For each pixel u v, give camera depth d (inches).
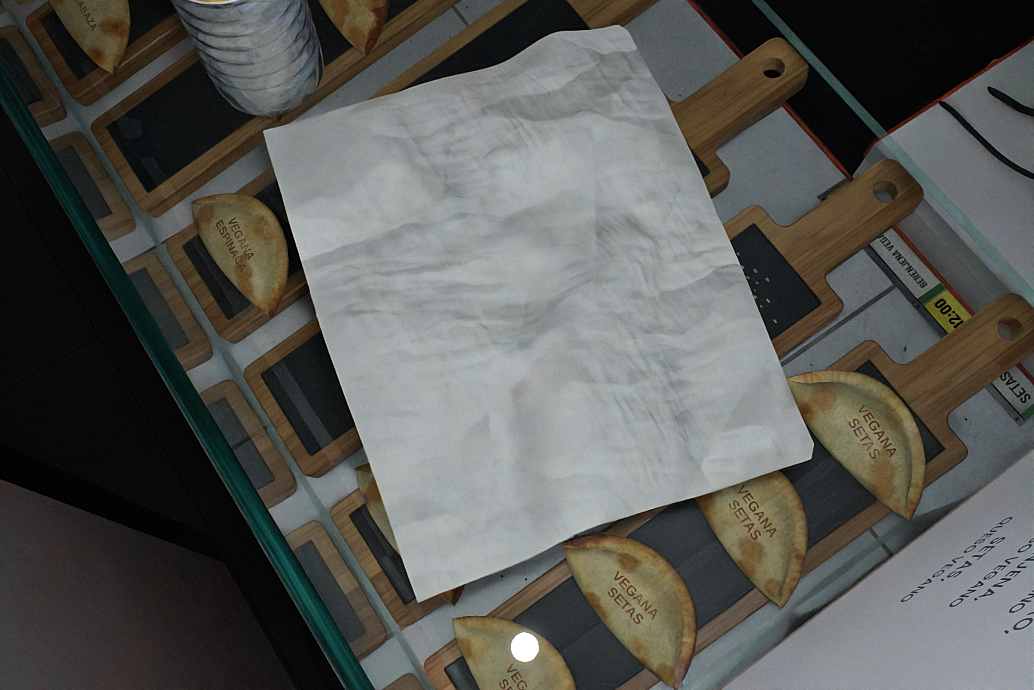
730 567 26.69
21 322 68.88
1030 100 32.62
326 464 29.16
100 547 41.06
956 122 32.31
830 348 31.47
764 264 28.49
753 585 26.49
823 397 26.15
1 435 66.10
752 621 28.57
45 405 66.83
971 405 30.85
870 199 28.43
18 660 27.94
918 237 32.74
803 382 26.91
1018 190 31.46
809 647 15.51
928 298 31.95
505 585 28.87
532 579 28.93
